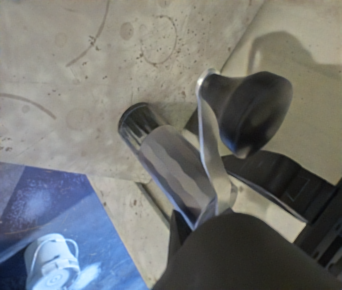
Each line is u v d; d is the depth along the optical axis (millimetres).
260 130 87
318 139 257
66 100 211
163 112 297
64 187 1439
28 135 207
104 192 430
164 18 227
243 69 327
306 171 113
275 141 283
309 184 110
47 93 198
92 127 244
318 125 259
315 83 269
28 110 196
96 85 221
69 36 185
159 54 246
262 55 314
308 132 264
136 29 216
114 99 242
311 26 283
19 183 1237
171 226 175
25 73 180
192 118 363
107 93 233
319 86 266
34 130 208
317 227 101
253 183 125
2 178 1161
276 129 94
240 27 300
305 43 284
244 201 292
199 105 117
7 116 188
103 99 234
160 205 369
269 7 321
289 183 116
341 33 262
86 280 2210
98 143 260
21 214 1351
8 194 1230
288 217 260
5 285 1508
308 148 261
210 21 264
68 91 208
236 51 339
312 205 106
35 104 197
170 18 231
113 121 256
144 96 264
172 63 263
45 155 228
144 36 224
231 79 97
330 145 249
